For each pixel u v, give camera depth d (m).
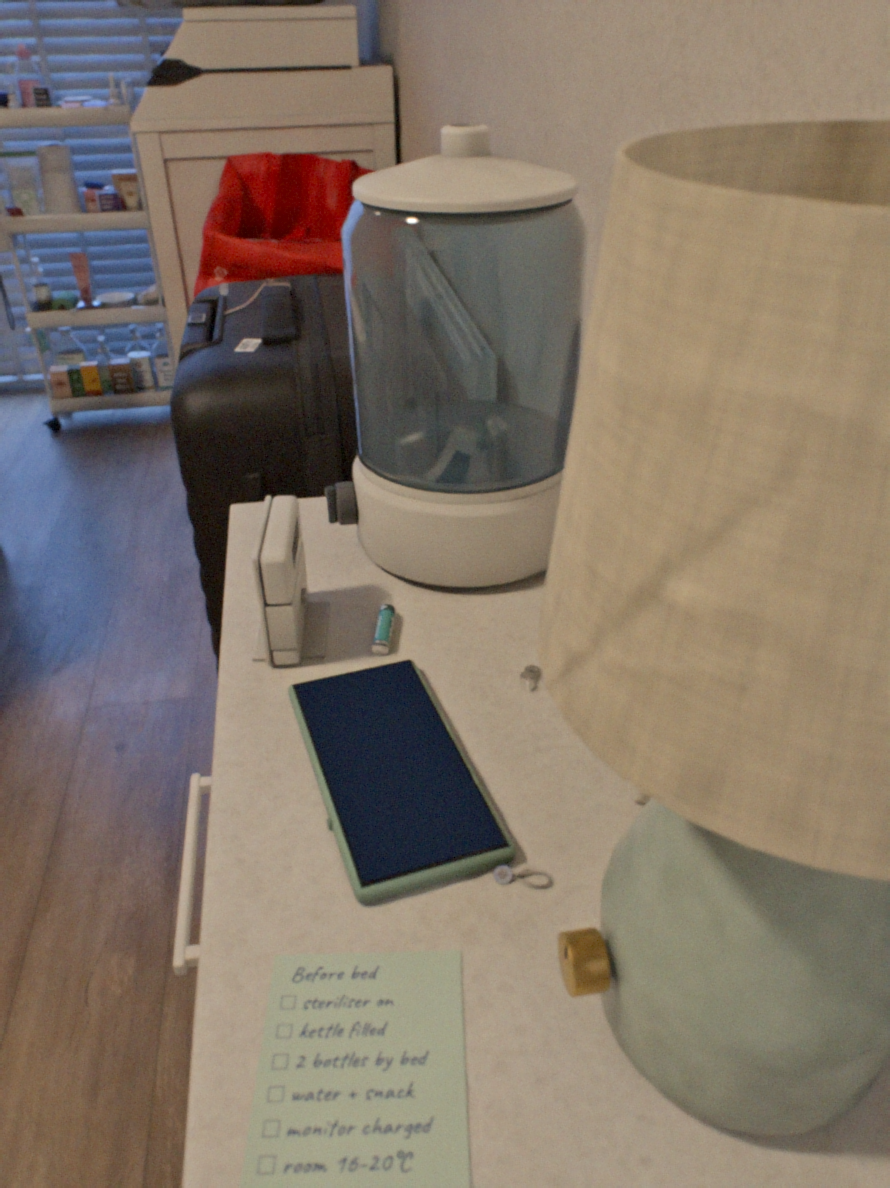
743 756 0.197
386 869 0.404
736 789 0.201
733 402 0.172
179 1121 1.064
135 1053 1.134
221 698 0.521
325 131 1.904
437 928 0.390
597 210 0.769
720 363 0.171
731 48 0.519
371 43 2.349
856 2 0.405
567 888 0.407
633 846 0.317
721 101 0.537
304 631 0.571
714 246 0.166
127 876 1.365
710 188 0.164
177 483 2.487
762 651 0.186
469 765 0.460
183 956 0.480
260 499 0.994
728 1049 0.285
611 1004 0.331
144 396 2.795
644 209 0.182
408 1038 0.348
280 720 0.505
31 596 2.018
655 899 0.297
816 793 0.192
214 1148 0.316
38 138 2.734
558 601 0.241
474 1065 0.340
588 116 0.768
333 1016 0.356
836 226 0.150
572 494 0.229
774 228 0.157
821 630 0.177
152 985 1.212
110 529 2.272
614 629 0.214
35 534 2.255
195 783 0.586
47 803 1.492
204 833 1.433
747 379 0.168
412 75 1.713
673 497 0.189
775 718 0.189
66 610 1.969
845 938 0.270
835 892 0.267
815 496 0.168
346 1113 0.325
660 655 0.203
